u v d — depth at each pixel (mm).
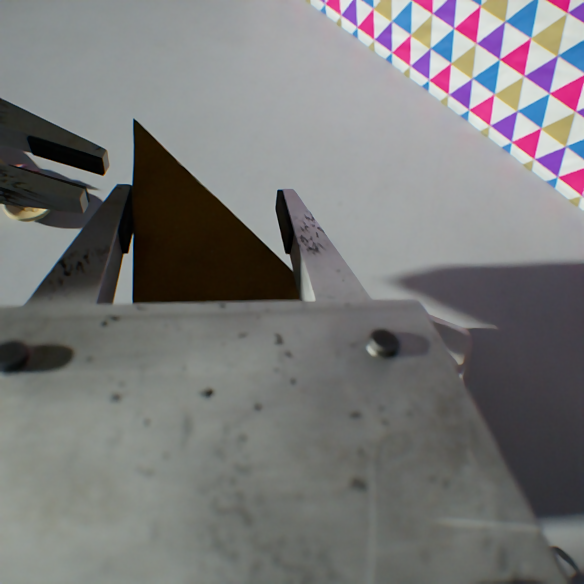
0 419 60
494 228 634
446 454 64
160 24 770
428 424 68
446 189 661
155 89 676
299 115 696
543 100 647
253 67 745
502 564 53
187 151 617
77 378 66
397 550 53
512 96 679
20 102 617
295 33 823
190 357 72
